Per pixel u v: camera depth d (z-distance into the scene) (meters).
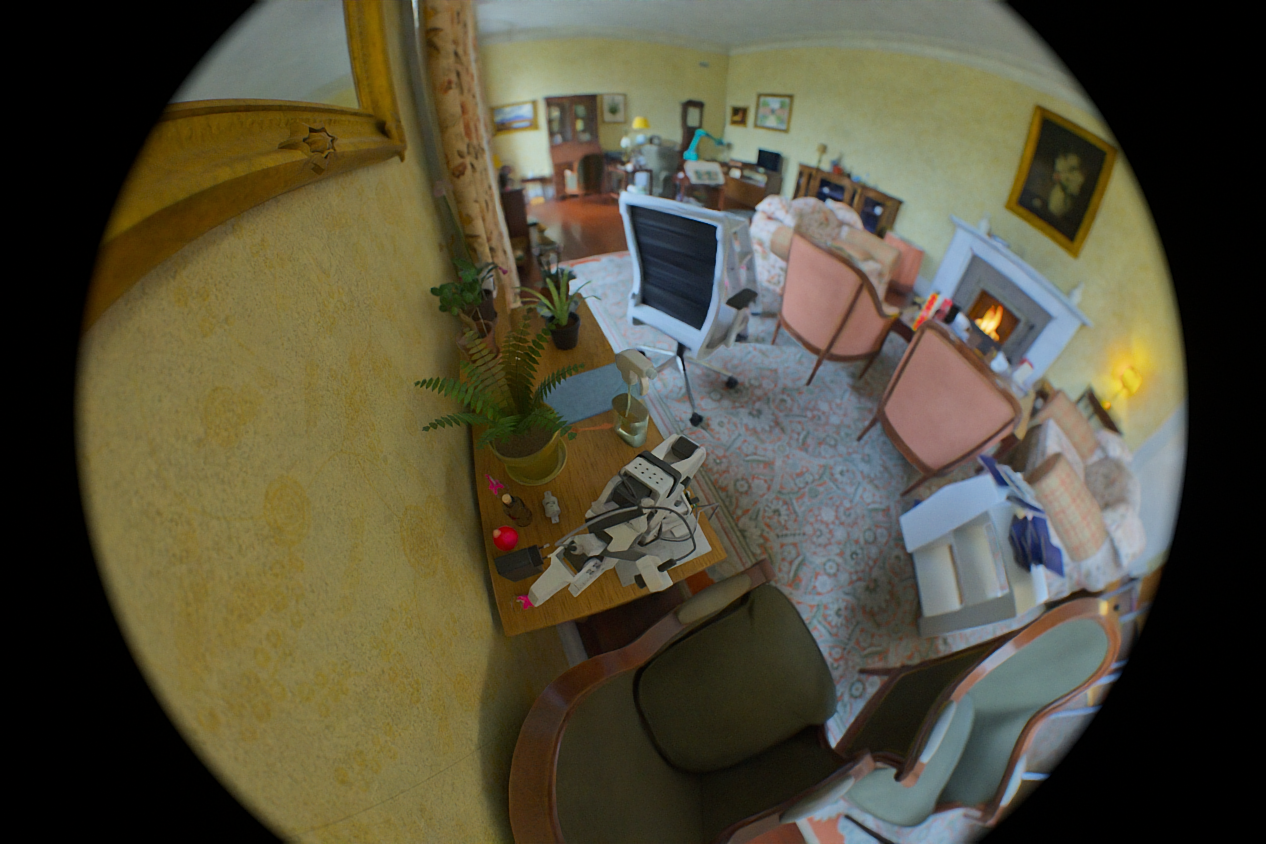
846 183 3.067
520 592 0.465
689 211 0.917
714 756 0.446
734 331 1.355
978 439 0.785
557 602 0.458
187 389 0.063
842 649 0.866
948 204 2.089
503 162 4.479
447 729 0.179
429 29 0.289
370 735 0.098
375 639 0.172
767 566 0.586
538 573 0.483
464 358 0.696
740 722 0.495
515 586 0.471
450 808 0.097
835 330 1.446
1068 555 0.503
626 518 0.306
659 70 3.832
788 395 1.771
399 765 0.098
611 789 0.240
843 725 0.645
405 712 0.148
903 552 1.093
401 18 0.261
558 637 0.791
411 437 0.406
